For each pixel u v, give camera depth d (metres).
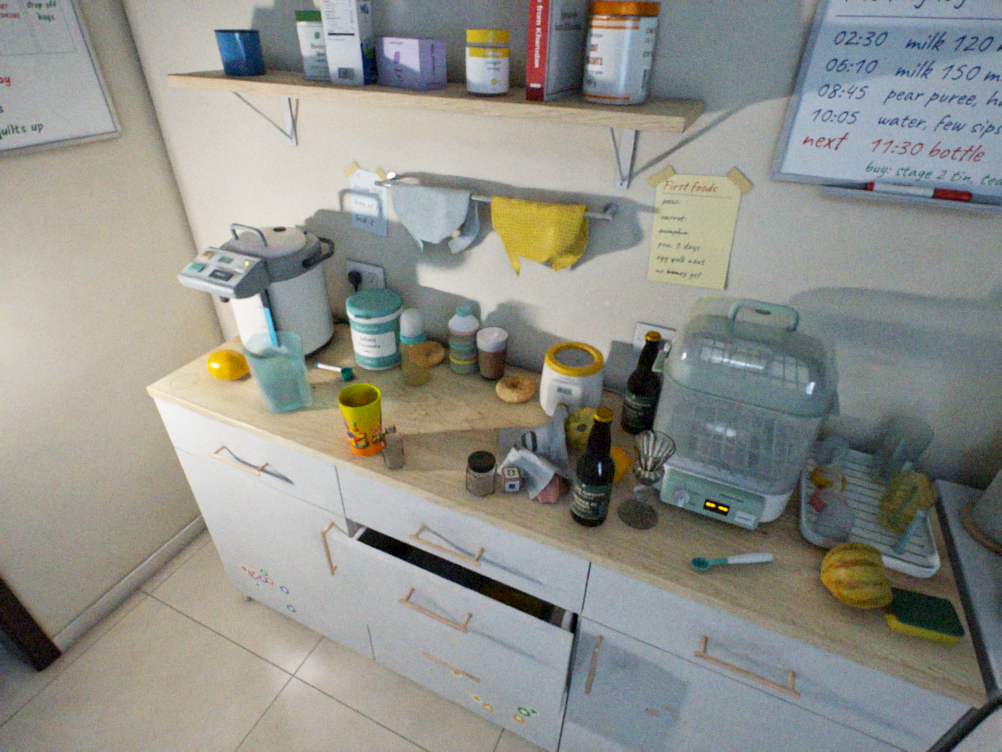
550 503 0.982
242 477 1.288
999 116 0.767
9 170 1.208
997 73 0.747
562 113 0.832
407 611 1.156
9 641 1.479
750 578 0.858
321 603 1.457
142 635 1.642
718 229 1.008
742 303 0.869
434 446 1.105
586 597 0.963
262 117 1.221
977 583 0.857
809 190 0.917
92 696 1.495
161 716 1.456
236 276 1.144
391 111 1.170
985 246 0.855
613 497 0.996
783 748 0.941
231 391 1.251
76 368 1.440
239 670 1.560
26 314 1.305
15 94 1.175
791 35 0.827
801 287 0.999
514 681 1.112
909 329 0.958
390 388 1.271
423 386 1.280
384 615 1.212
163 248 1.577
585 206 1.042
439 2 1.017
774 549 0.905
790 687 0.818
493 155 1.122
